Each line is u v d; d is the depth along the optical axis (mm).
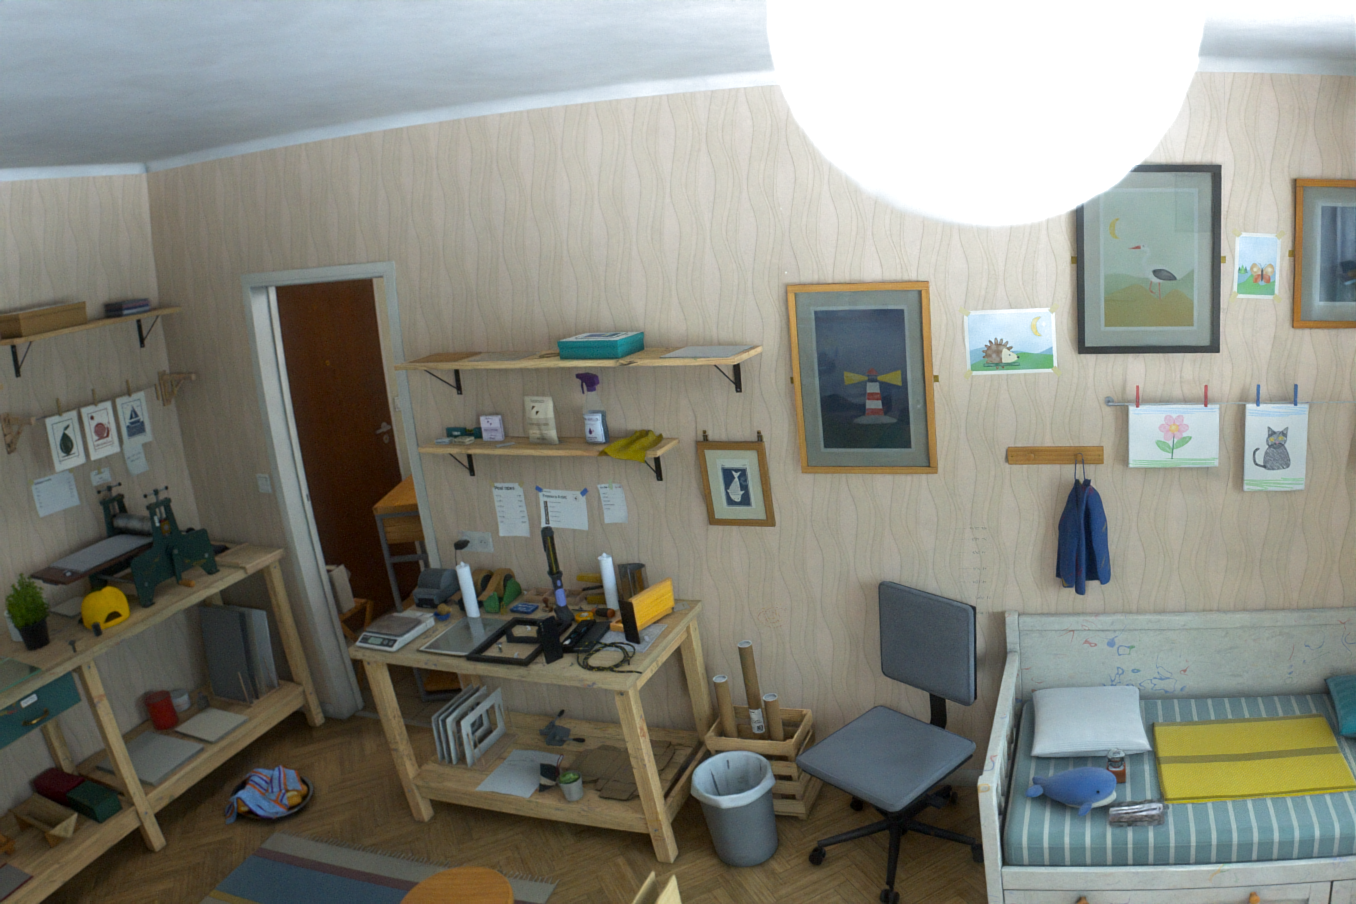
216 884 2126
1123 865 2432
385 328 4445
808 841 2916
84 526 2421
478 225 2828
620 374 2952
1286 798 2565
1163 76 456
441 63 1952
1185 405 2953
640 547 3088
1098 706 2887
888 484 3045
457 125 2750
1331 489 3068
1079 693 2985
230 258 2819
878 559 3103
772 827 2825
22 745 1975
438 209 2811
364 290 4228
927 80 405
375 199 2794
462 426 2984
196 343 2890
